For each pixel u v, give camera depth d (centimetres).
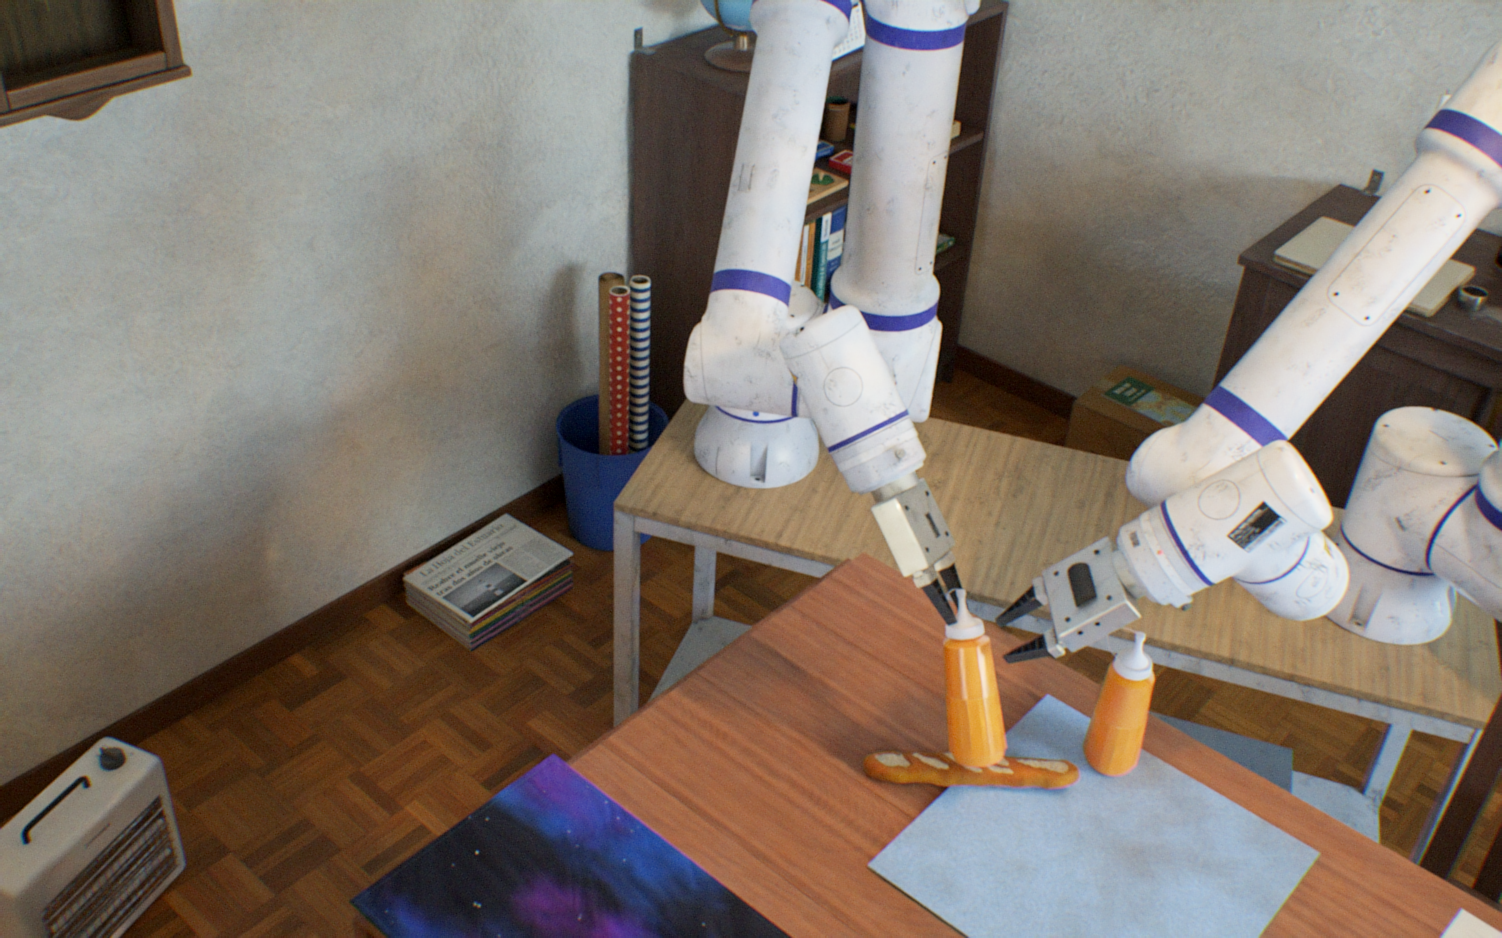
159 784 238.5
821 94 187.3
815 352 164.2
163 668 274.1
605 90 298.6
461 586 303.1
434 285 285.4
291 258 257.6
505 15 271.2
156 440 252.2
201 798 265.8
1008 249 370.7
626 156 311.4
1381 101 295.4
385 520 301.9
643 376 310.0
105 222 228.7
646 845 165.6
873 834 168.4
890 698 186.3
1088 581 159.9
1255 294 279.4
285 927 244.5
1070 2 332.3
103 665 263.5
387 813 264.7
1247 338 284.2
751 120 185.3
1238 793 176.0
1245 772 178.8
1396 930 160.9
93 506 248.2
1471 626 212.3
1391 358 267.4
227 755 274.3
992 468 239.0
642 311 301.1
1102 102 336.9
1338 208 295.1
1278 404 166.5
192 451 258.7
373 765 273.8
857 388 163.8
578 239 310.8
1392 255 163.6
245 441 266.6
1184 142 327.3
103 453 245.4
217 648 282.0
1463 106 162.6
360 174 261.3
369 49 252.0
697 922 157.6
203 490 264.0
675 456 237.9
